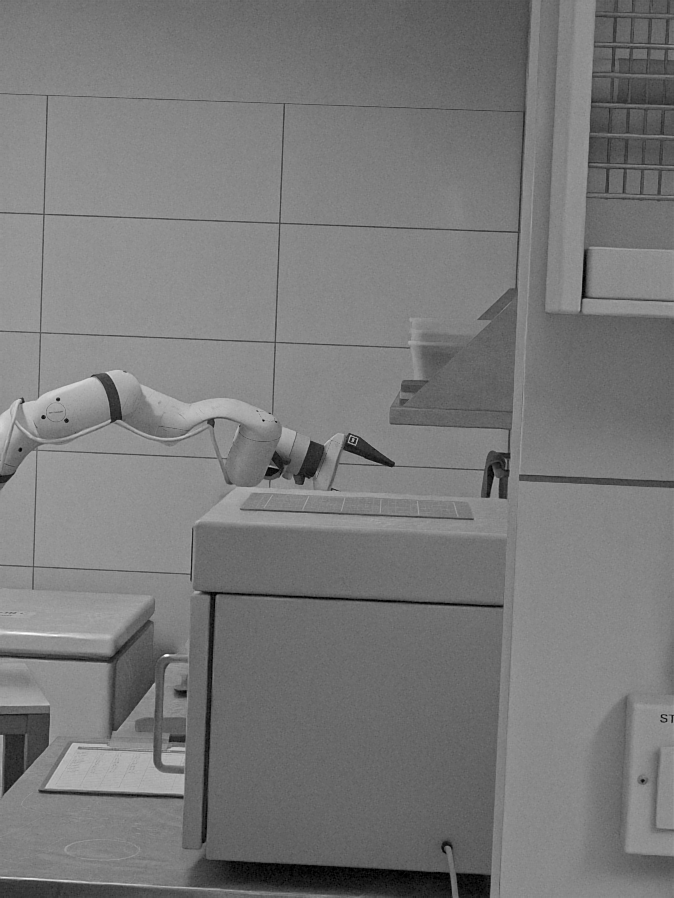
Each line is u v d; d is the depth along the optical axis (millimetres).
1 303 5015
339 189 4948
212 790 2413
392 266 4953
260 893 2354
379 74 4923
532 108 1161
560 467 1121
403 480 4988
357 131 4935
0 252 5006
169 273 4986
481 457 4973
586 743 1130
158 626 5048
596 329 1114
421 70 4916
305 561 2388
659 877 1133
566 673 1128
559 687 1129
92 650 4320
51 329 5012
